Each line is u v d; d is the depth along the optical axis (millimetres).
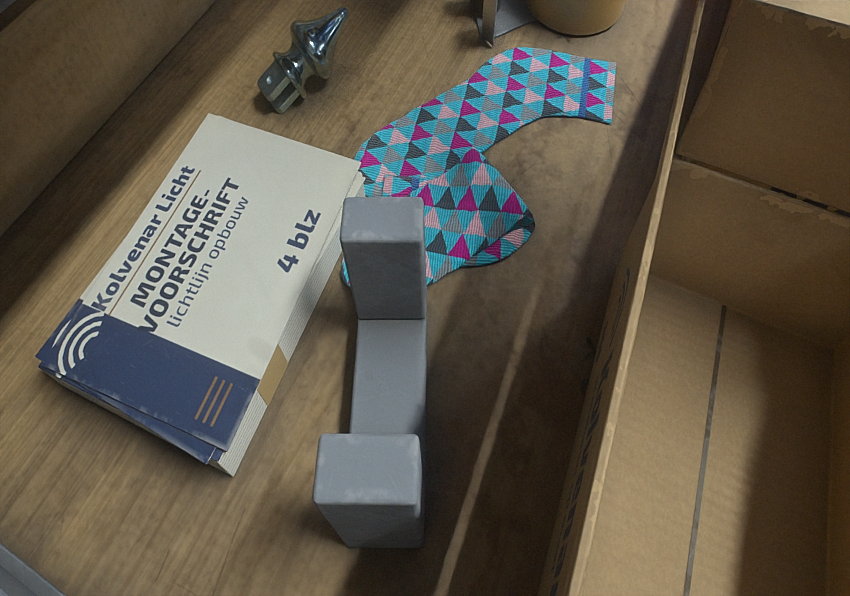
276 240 377
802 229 303
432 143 451
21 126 408
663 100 475
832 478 317
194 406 323
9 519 325
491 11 488
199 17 536
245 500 328
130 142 465
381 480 231
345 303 389
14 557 305
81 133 456
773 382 346
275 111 479
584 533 141
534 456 336
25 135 413
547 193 431
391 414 326
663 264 371
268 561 312
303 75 464
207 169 408
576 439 330
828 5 355
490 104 473
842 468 310
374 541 296
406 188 428
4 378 367
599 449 152
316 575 308
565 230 414
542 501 324
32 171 427
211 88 494
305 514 323
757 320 367
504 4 538
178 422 319
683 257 358
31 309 392
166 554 315
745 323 366
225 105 484
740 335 362
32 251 415
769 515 310
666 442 330
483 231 406
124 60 473
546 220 418
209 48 520
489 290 391
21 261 411
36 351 376
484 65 495
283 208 390
